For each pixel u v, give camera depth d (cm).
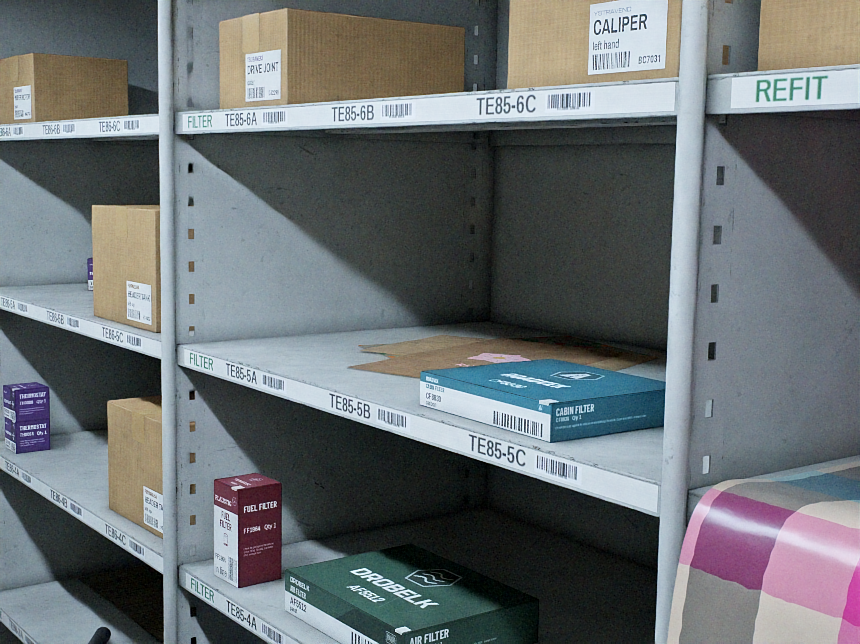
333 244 199.8
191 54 181.1
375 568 170.6
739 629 95.6
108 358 285.9
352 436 206.3
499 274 218.7
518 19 123.2
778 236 107.4
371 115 138.6
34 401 261.4
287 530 200.6
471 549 199.6
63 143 273.9
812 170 109.3
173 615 188.6
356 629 155.2
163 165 179.8
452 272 215.3
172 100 179.4
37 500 279.5
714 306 103.3
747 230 104.8
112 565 292.4
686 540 100.9
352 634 156.0
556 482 116.9
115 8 277.7
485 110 122.2
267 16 163.6
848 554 89.8
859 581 88.2
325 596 161.0
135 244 200.9
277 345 185.2
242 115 163.5
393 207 206.1
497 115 120.7
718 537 98.6
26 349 274.1
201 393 188.4
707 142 100.5
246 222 189.7
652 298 189.1
